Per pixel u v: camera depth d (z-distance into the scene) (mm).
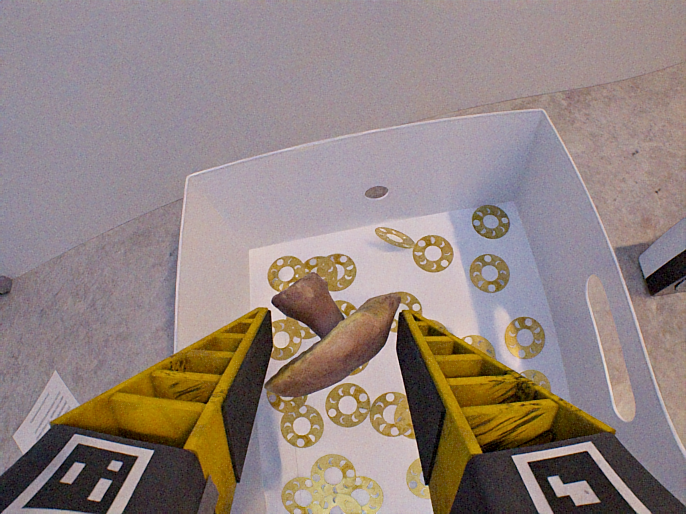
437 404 80
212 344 108
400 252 331
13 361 372
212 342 108
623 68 355
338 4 251
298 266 344
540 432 75
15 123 249
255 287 344
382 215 333
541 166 254
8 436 332
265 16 247
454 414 72
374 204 317
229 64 278
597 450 55
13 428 335
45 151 283
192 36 243
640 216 302
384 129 239
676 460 139
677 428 229
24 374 361
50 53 214
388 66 319
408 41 296
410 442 269
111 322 363
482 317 296
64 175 317
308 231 344
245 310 324
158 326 350
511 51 318
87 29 208
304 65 299
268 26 256
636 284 280
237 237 335
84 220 384
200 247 260
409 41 296
